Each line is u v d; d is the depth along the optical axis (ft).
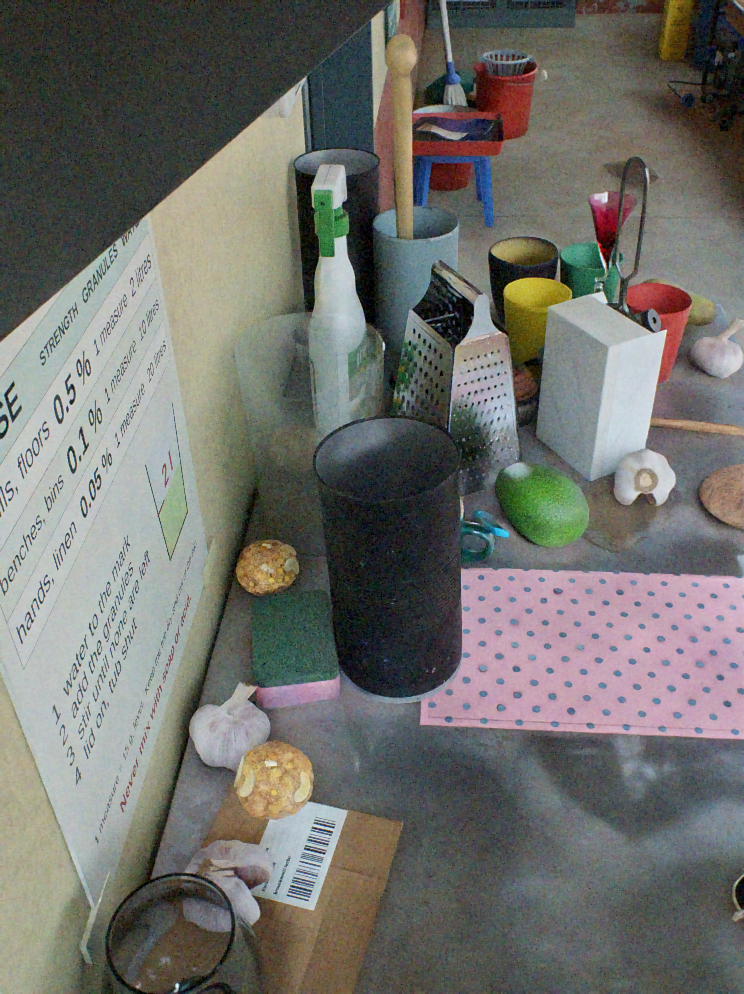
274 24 0.419
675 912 2.014
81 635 1.666
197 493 2.426
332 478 2.328
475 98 14.518
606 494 3.116
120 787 1.896
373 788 2.267
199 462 2.490
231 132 0.449
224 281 2.710
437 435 2.276
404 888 2.069
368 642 2.344
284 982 1.903
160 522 2.115
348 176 3.591
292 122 3.779
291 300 3.875
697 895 2.042
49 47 0.432
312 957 1.941
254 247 3.113
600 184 12.186
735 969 1.919
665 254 10.525
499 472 3.007
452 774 2.293
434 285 3.035
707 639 2.602
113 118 0.449
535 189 12.102
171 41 0.426
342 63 7.172
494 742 2.363
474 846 2.143
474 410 2.984
